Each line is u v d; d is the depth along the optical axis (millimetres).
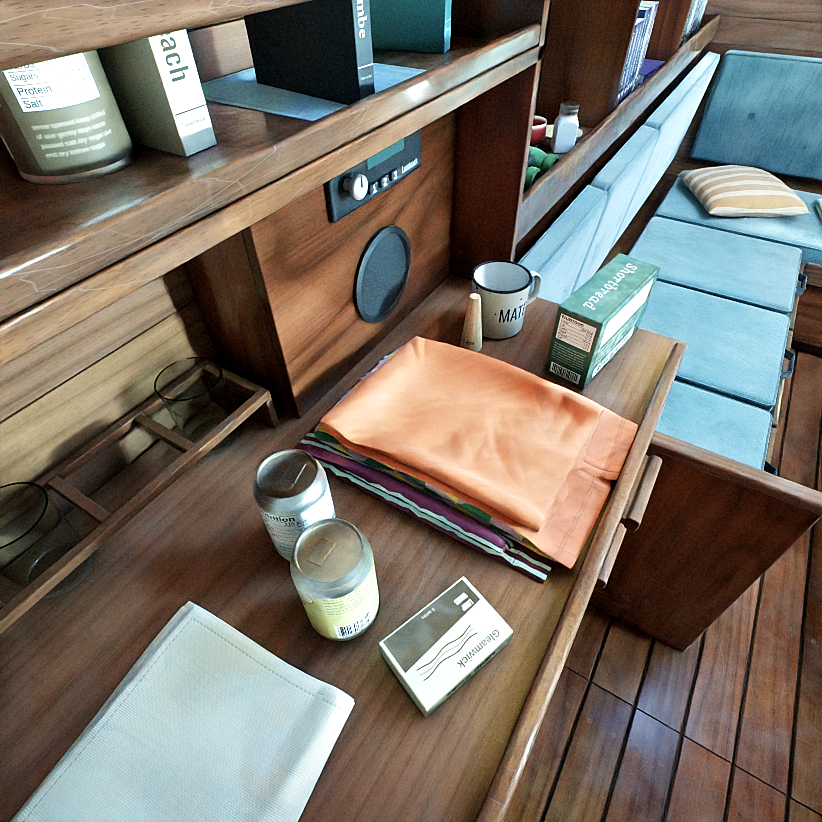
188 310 618
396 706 434
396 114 430
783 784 1102
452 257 884
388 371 665
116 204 325
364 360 751
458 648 442
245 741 414
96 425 569
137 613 493
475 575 515
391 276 726
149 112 371
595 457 602
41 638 478
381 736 419
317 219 554
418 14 580
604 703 1216
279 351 589
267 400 623
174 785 395
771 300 1605
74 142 337
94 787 395
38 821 380
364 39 423
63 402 527
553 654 432
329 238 584
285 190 355
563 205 1204
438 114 485
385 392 641
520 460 582
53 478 530
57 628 485
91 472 587
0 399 474
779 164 2190
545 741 1164
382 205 649
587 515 550
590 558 493
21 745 419
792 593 1394
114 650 470
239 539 548
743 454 1181
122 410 591
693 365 1399
